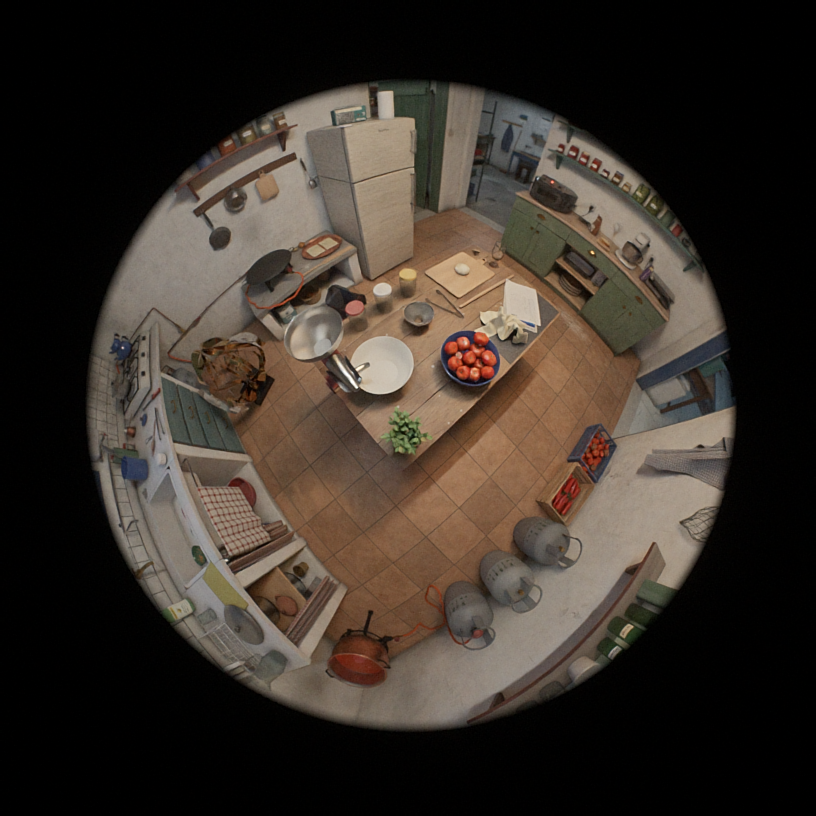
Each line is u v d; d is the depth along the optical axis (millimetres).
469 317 1059
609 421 1672
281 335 1845
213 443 1191
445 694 564
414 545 1443
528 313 1072
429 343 1016
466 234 2339
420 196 2353
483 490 1548
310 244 1680
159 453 705
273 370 1820
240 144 541
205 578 580
